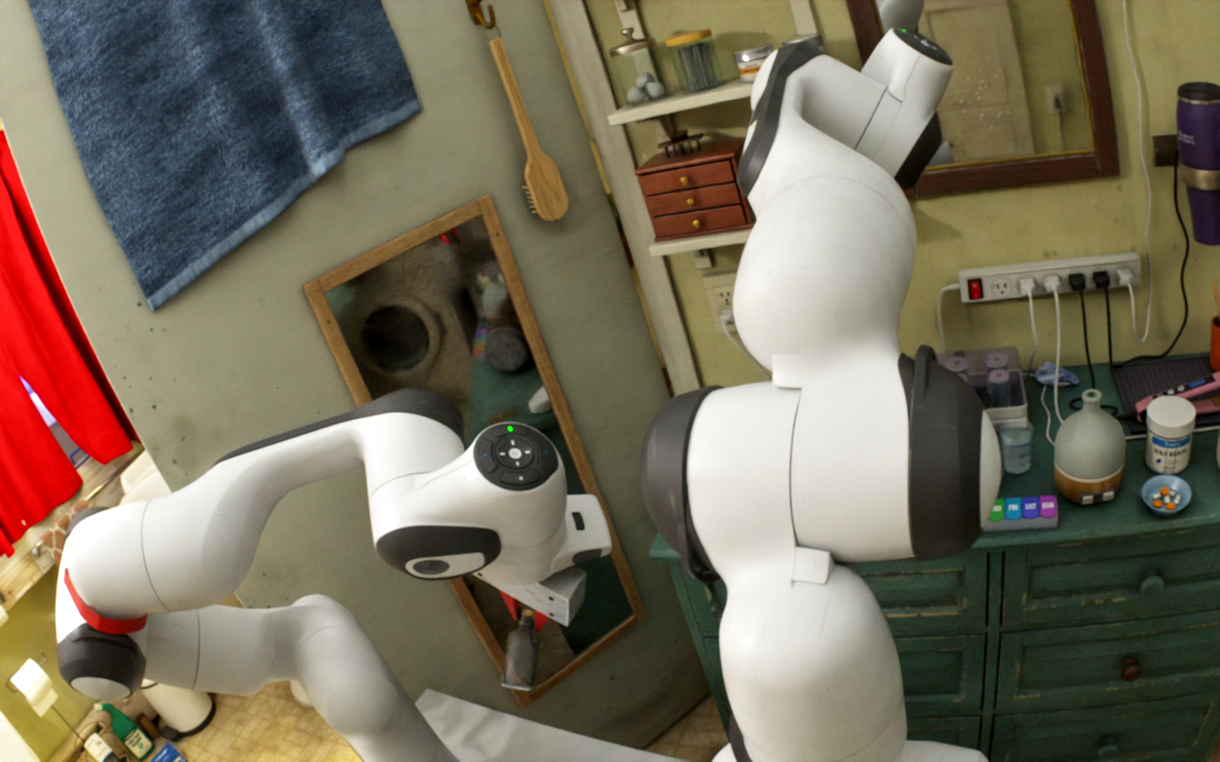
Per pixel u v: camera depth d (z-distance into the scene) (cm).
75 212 91.0
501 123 128.3
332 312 116.7
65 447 221.3
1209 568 87.6
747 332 45.4
